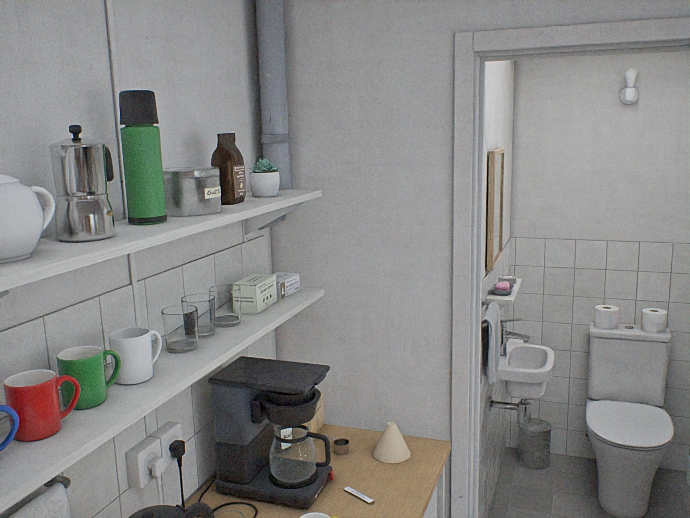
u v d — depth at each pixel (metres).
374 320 2.062
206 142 1.746
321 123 1.995
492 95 2.658
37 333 1.222
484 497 2.969
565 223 3.459
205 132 1.739
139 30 1.466
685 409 3.432
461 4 1.792
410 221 1.960
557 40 1.716
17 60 1.158
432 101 1.869
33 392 1.049
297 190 1.948
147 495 1.563
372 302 2.053
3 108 1.134
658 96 3.197
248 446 1.696
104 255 1.074
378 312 2.053
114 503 1.451
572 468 3.555
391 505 1.673
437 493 2.030
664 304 3.367
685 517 3.098
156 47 1.526
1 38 1.124
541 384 2.735
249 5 1.931
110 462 1.432
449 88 1.846
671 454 3.501
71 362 1.159
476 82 1.819
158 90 1.541
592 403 3.281
